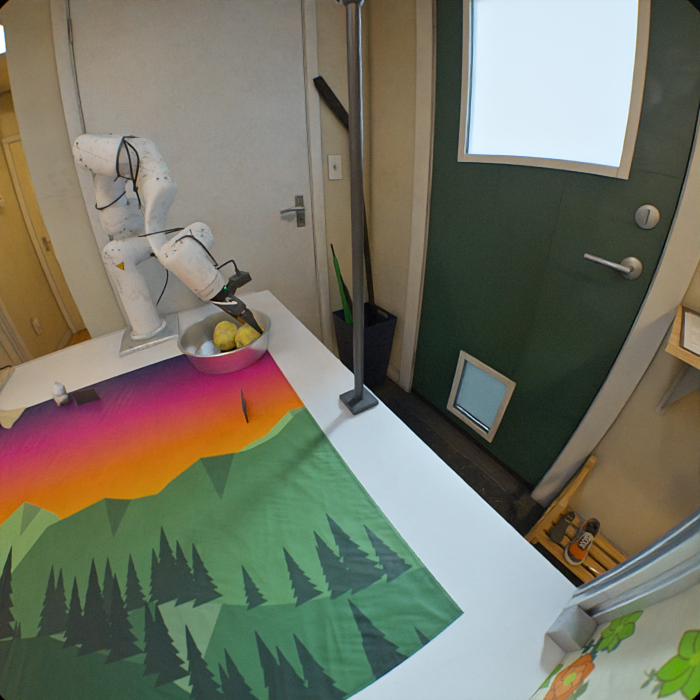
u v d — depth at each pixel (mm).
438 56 774
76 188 739
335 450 489
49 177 666
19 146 1483
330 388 629
